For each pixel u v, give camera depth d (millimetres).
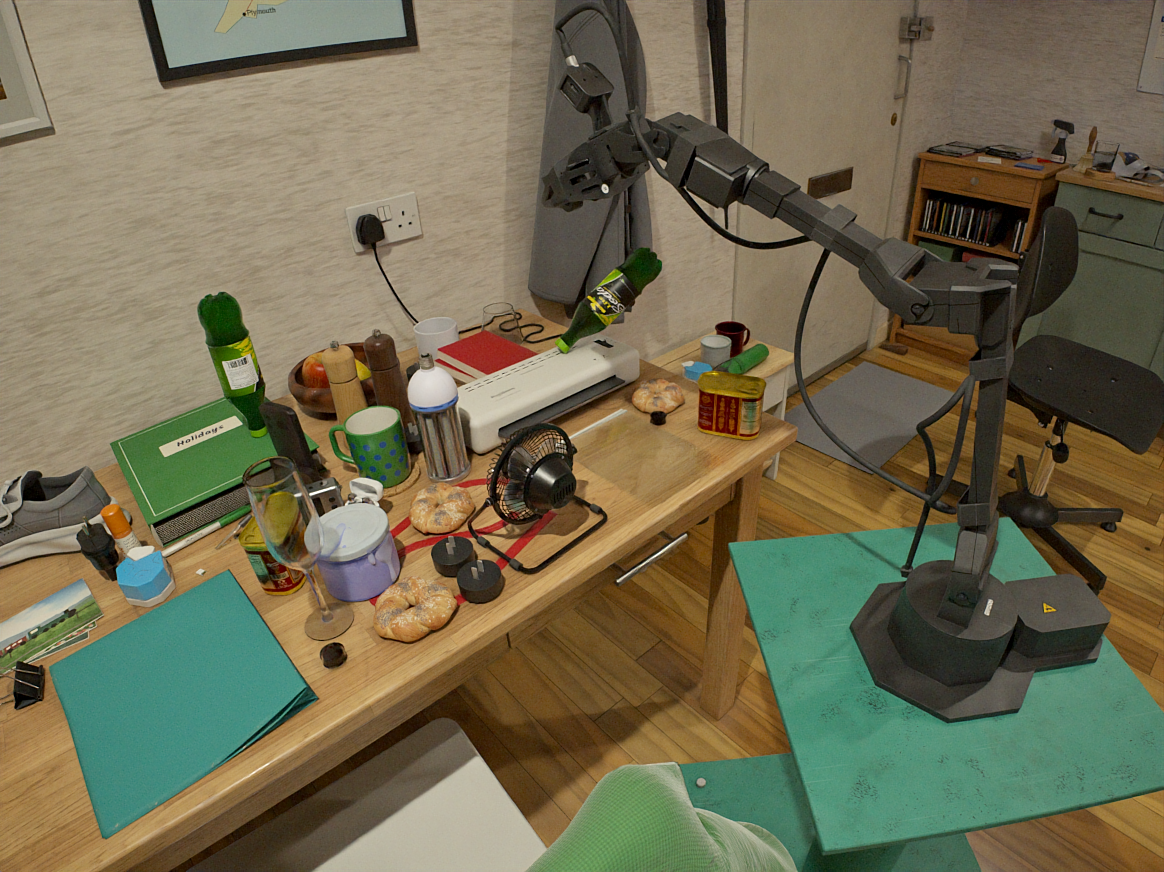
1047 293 1660
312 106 1076
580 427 1075
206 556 854
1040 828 1159
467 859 784
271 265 1141
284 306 1186
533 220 1477
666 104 1595
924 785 611
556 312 1631
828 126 2077
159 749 609
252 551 748
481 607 760
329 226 1182
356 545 741
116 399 1049
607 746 1396
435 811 839
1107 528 1833
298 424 869
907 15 2138
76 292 948
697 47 1584
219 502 911
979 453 600
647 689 1513
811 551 900
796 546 911
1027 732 646
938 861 1124
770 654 761
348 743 722
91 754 603
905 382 2635
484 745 1412
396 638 716
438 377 888
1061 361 1711
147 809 556
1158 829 1116
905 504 2008
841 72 2012
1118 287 2105
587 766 1359
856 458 708
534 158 1413
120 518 794
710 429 1031
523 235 1476
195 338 1101
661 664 1570
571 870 370
